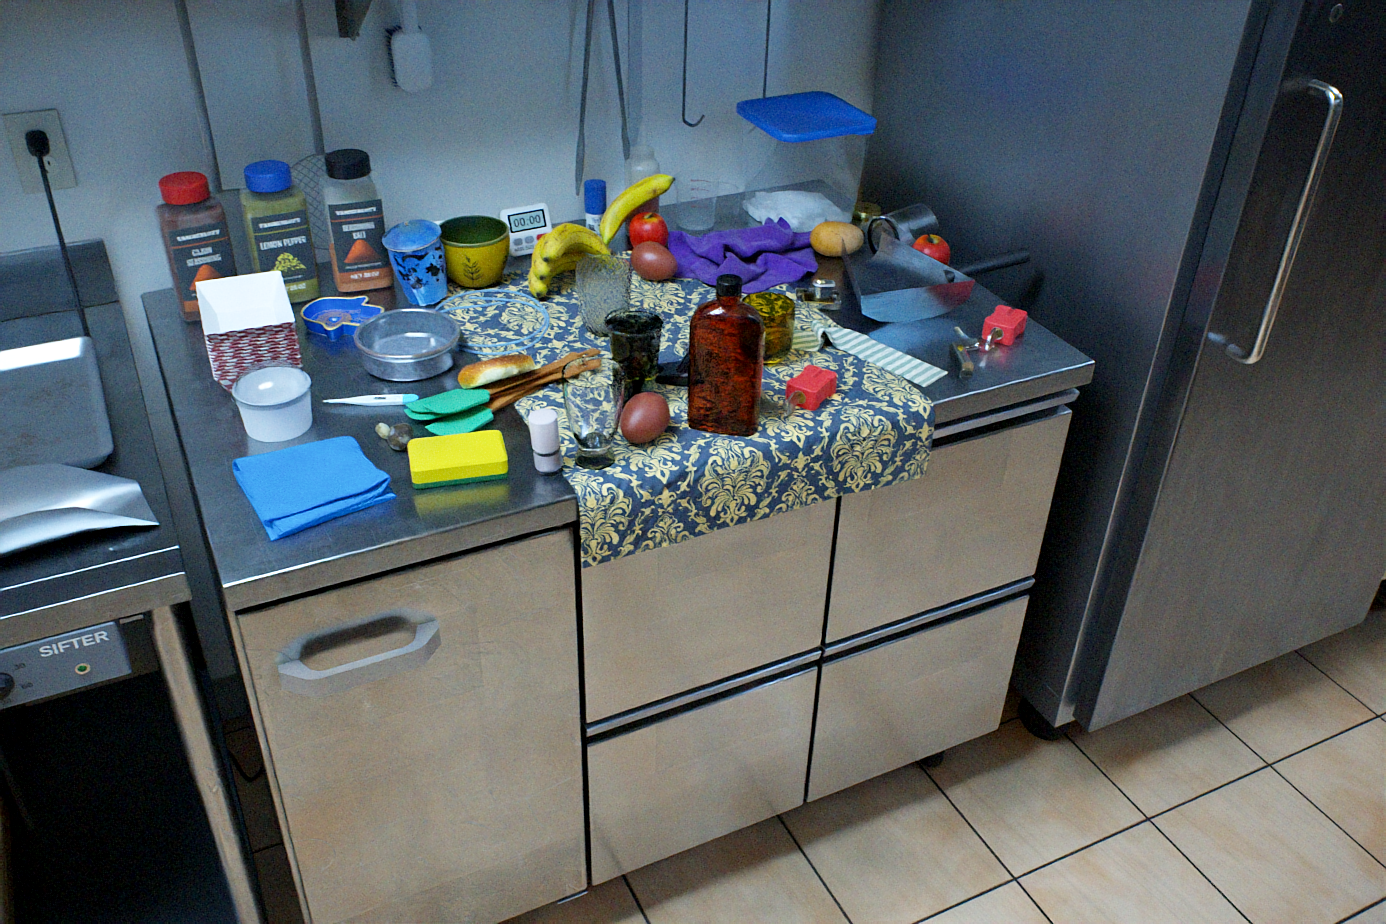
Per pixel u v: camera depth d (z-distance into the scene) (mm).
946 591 1933
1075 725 2432
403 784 1622
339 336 1783
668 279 1967
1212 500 1968
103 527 1371
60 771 2019
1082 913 2076
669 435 1590
